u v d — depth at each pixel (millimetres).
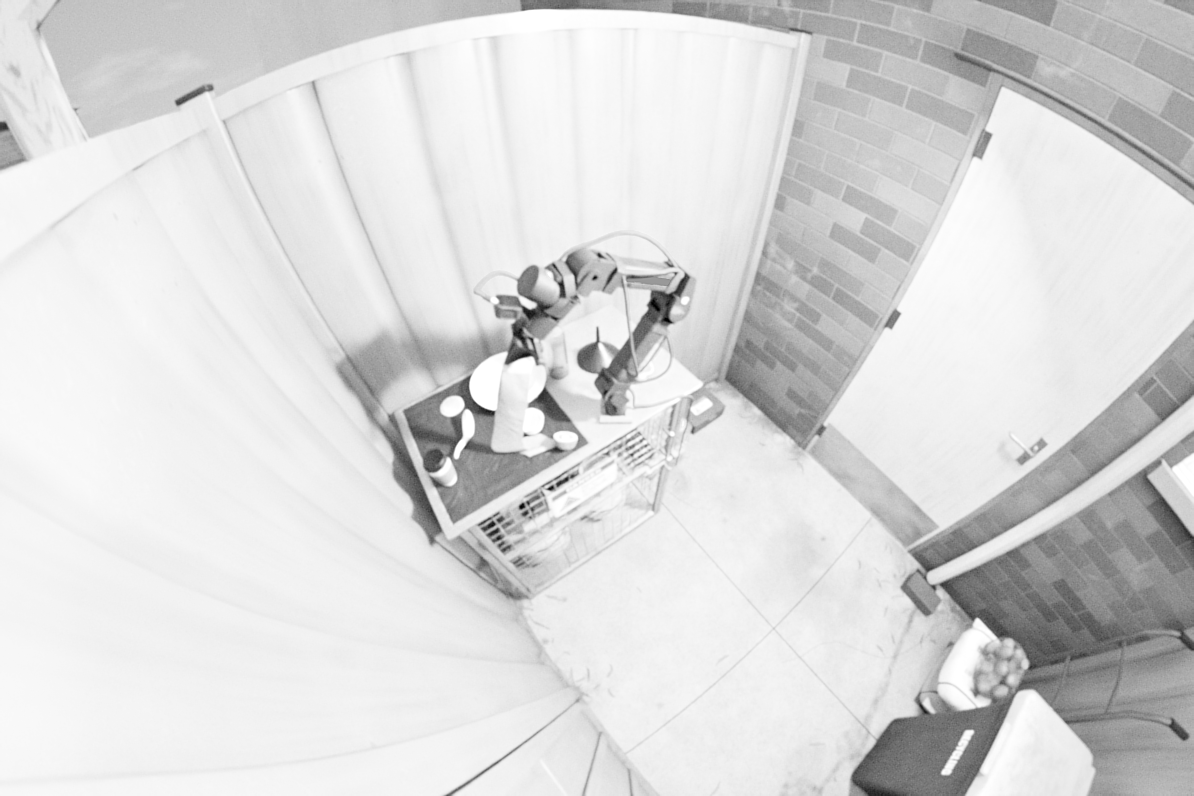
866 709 1323
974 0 496
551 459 986
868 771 1049
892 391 1514
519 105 744
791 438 2249
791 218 1531
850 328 1564
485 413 1071
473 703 493
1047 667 1013
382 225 747
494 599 1266
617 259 695
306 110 492
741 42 905
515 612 1521
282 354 513
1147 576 624
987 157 765
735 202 1480
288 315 614
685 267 1548
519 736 485
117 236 153
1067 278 717
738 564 1803
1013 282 885
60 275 92
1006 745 567
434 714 364
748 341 2173
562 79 767
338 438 657
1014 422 1060
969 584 1470
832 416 1891
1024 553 1151
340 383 822
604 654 1547
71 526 84
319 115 516
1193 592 442
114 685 63
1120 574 734
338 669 260
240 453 288
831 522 1923
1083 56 359
